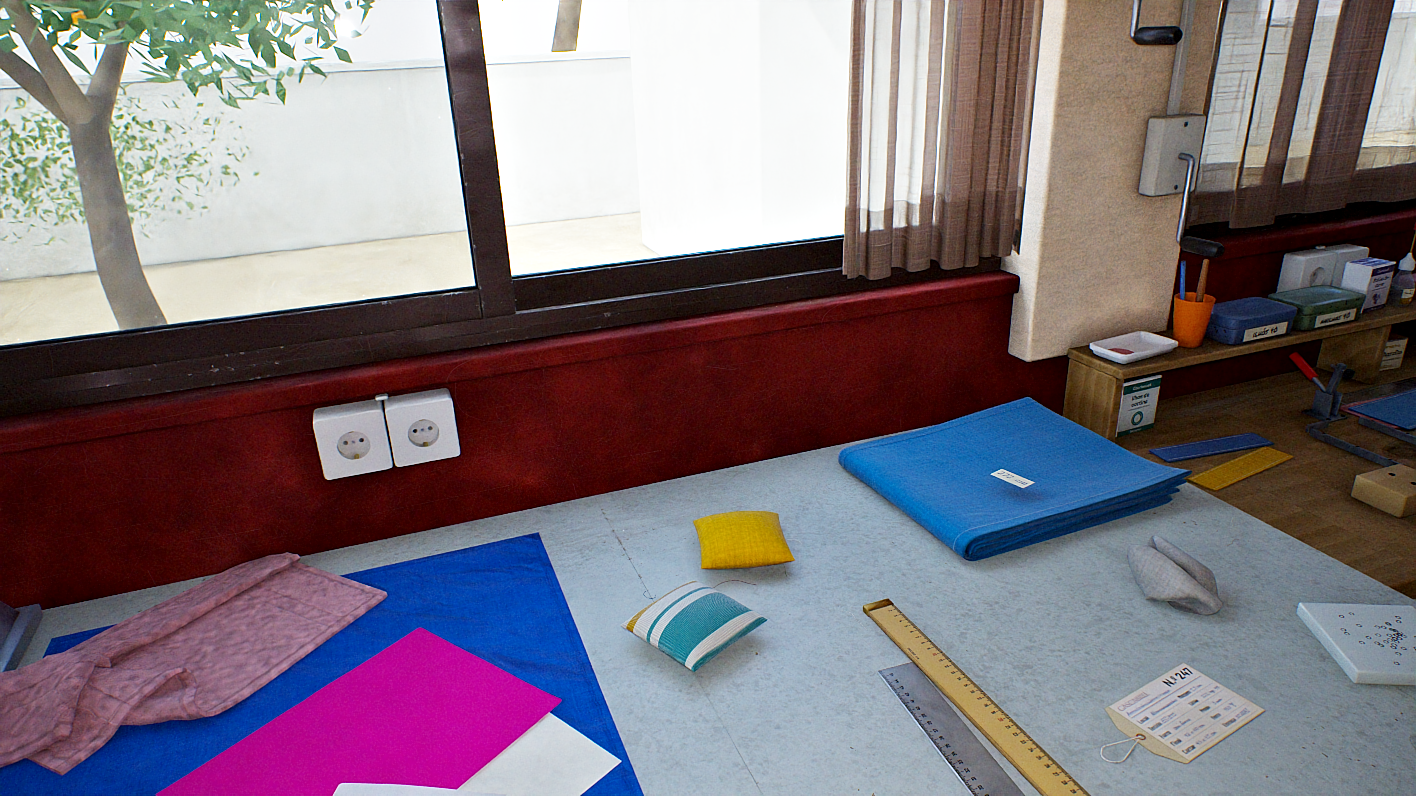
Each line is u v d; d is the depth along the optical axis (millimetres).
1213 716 813
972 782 751
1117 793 738
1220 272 1640
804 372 1395
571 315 1268
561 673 900
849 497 1214
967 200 1310
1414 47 1556
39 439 1039
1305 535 1194
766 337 1349
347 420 1127
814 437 1444
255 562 1111
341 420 1125
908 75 1247
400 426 1154
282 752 813
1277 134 1478
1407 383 1645
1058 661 891
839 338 1396
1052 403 1604
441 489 1248
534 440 1273
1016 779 756
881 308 1390
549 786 765
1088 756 776
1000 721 808
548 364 1228
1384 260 1616
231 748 821
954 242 1324
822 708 843
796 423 1422
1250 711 817
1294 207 1595
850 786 755
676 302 1319
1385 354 1702
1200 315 1453
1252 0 1409
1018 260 1462
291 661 927
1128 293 1510
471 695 874
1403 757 762
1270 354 1766
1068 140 1360
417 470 1227
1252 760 765
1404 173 1625
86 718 845
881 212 1272
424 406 1156
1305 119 1536
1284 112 1467
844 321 1388
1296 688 843
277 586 1057
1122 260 1480
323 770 789
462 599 1025
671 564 1078
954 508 1116
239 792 770
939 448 1281
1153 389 1486
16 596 1100
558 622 979
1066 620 951
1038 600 985
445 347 1220
